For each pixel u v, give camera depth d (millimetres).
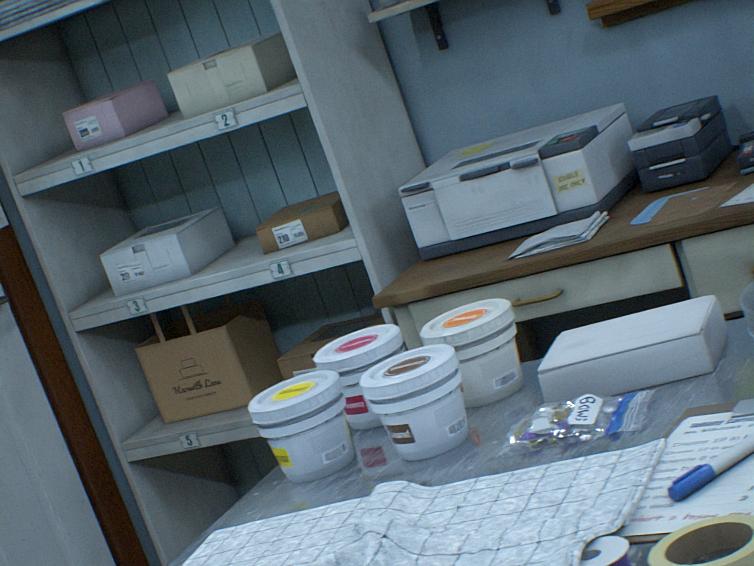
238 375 4214
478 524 1701
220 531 1978
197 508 4563
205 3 4196
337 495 1965
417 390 1944
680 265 3358
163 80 4334
